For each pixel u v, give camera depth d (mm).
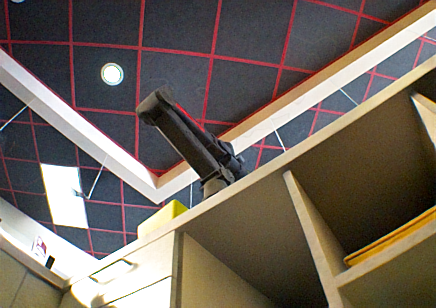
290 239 749
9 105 3353
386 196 694
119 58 2413
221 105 2705
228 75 2557
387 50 2273
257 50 2450
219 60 2482
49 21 2182
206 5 2231
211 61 2480
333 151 609
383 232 771
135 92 2587
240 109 2736
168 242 676
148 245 717
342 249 760
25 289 742
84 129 2598
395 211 728
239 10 2265
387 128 586
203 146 800
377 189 678
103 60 2410
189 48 2412
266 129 2631
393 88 557
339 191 671
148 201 4297
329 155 614
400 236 400
